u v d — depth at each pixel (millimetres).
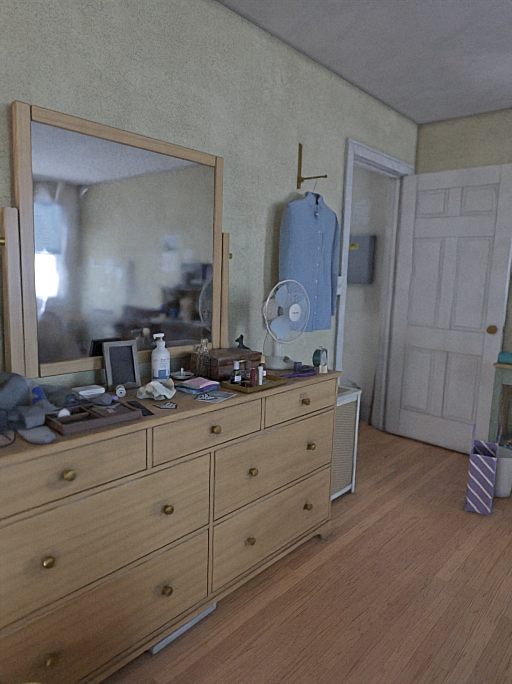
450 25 2237
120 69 1799
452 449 3542
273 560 2020
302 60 2585
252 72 2315
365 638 1694
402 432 3808
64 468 1258
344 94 2919
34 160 1535
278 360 2272
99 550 1369
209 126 2154
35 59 1570
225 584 1817
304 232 2552
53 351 1656
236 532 1823
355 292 4198
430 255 3543
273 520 1996
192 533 1647
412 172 3691
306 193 2578
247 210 2402
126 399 1655
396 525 2468
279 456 1974
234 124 2267
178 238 2005
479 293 3327
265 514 1949
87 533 1333
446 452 3521
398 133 3493
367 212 4059
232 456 1754
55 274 1630
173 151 1925
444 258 3471
